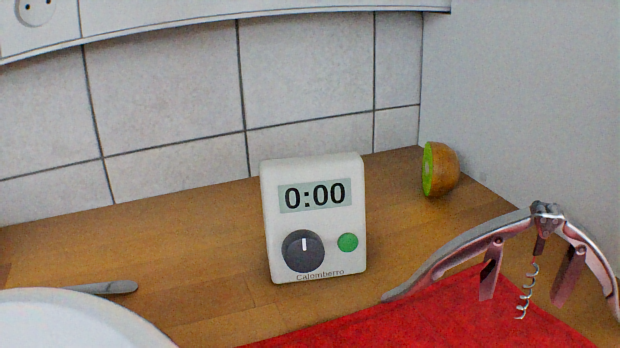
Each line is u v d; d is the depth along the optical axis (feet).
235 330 0.847
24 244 1.119
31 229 1.203
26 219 1.250
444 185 1.258
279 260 0.962
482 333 0.775
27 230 1.196
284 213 0.936
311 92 1.489
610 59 0.800
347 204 0.952
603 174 0.896
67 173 1.259
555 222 0.662
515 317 0.801
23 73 1.068
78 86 1.167
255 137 1.480
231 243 1.148
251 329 0.850
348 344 0.787
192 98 1.337
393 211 1.274
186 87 1.314
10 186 1.182
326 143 1.599
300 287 0.975
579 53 0.892
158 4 1.020
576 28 0.878
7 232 1.179
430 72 1.559
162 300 0.929
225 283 0.992
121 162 1.325
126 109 1.263
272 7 1.145
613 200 0.872
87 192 1.314
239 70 1.365
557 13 0.924
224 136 1.436
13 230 1.193
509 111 1.206
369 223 1.219
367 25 1.460
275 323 0.866
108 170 1.317
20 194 1.209
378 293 0.942
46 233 1.184
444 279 0.949
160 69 1.256
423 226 1.189
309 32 1.393
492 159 1.328
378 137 1.677
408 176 1.486
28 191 1.219
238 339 0.822
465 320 0.817
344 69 1.500
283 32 1.359
